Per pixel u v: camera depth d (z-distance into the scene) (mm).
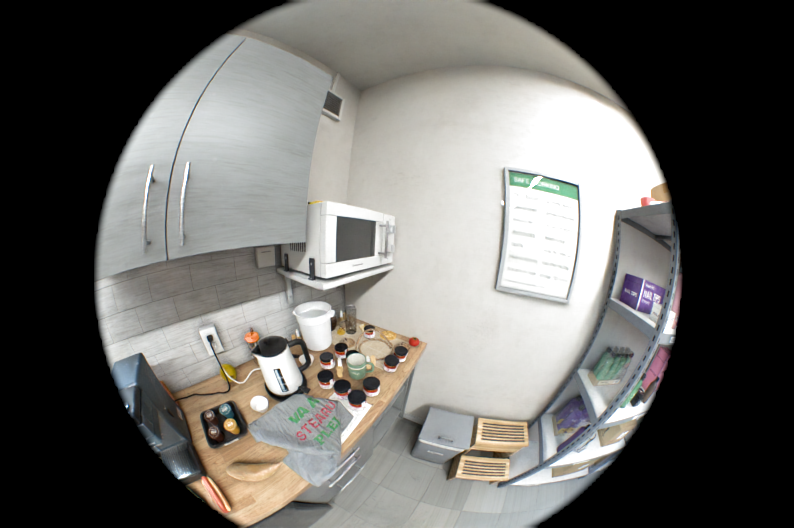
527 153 442
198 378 300
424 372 931
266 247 584
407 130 697
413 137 694
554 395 489
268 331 658
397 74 563
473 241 677
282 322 729
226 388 357
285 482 133
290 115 279
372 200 895
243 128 193
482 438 542
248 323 562
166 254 129
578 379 351
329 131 708
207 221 208
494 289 662
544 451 254
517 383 630
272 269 653
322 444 283
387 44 290
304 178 407
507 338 653
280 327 720
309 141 372
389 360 654
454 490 386
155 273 178
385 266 832
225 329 460
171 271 243
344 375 615
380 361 720
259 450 198
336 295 1064
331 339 804
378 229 710
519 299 605
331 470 215
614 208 226
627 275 202
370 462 673
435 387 910
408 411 1079
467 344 767
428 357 898
